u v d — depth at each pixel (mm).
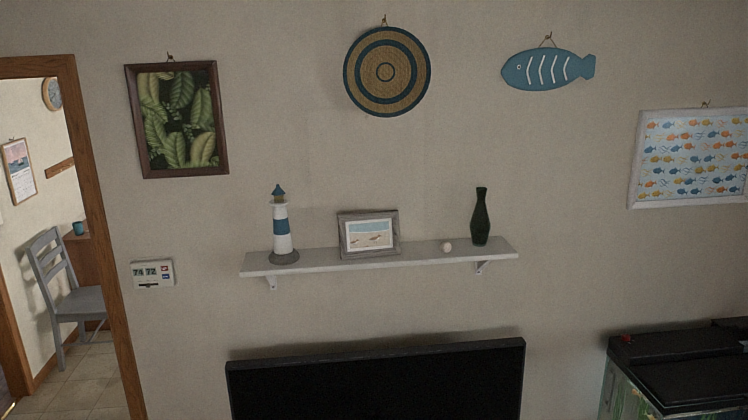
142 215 1558
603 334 1862
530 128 1591
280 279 1669
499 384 1655
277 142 1529
